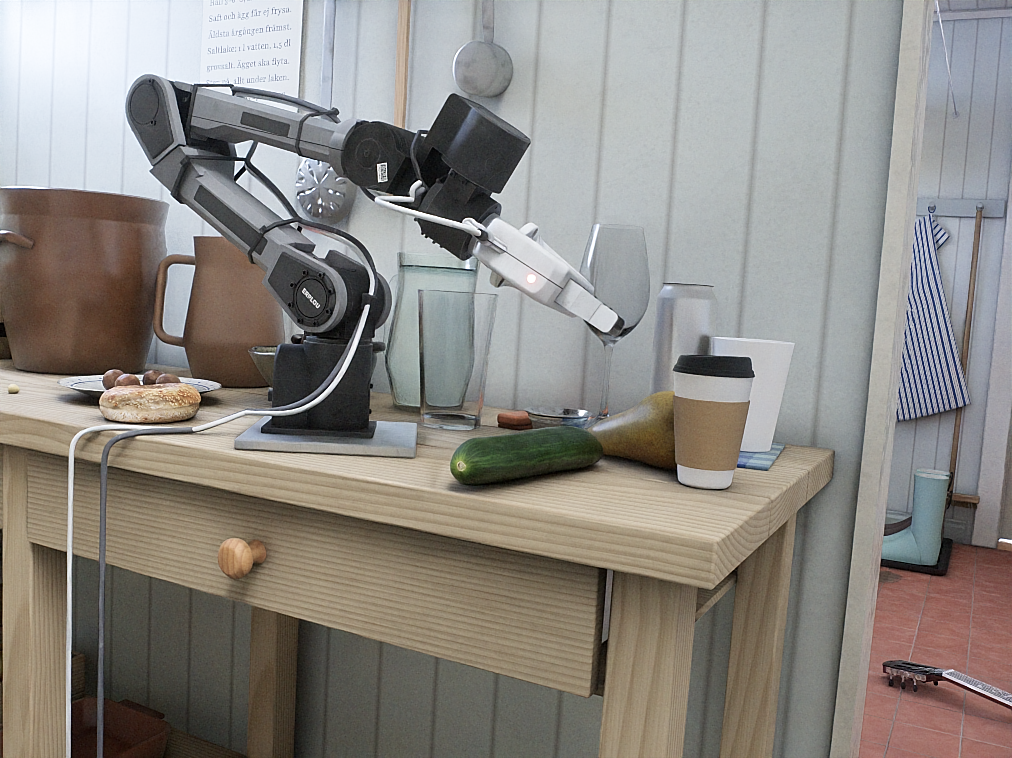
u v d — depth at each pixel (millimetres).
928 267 3999
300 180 1325
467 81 1176
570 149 1166
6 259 1243
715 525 632
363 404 864
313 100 1349
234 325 1228
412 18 1264
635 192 1129
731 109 1070
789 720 1074
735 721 1020
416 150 821
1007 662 2625
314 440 814
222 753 1420
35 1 1628
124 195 1262
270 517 792
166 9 1478
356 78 1312
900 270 984
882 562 3589
